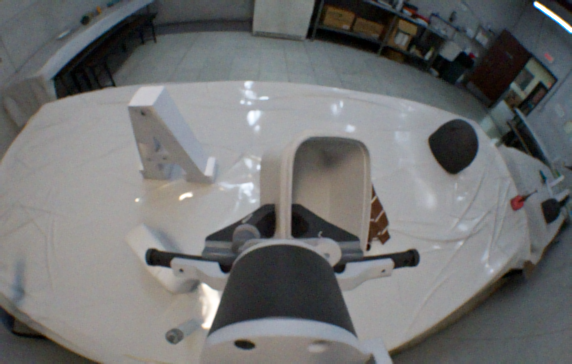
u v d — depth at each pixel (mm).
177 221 374
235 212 405
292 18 2220
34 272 210
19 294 149
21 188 291
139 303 274
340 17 2288
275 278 66
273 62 2090
